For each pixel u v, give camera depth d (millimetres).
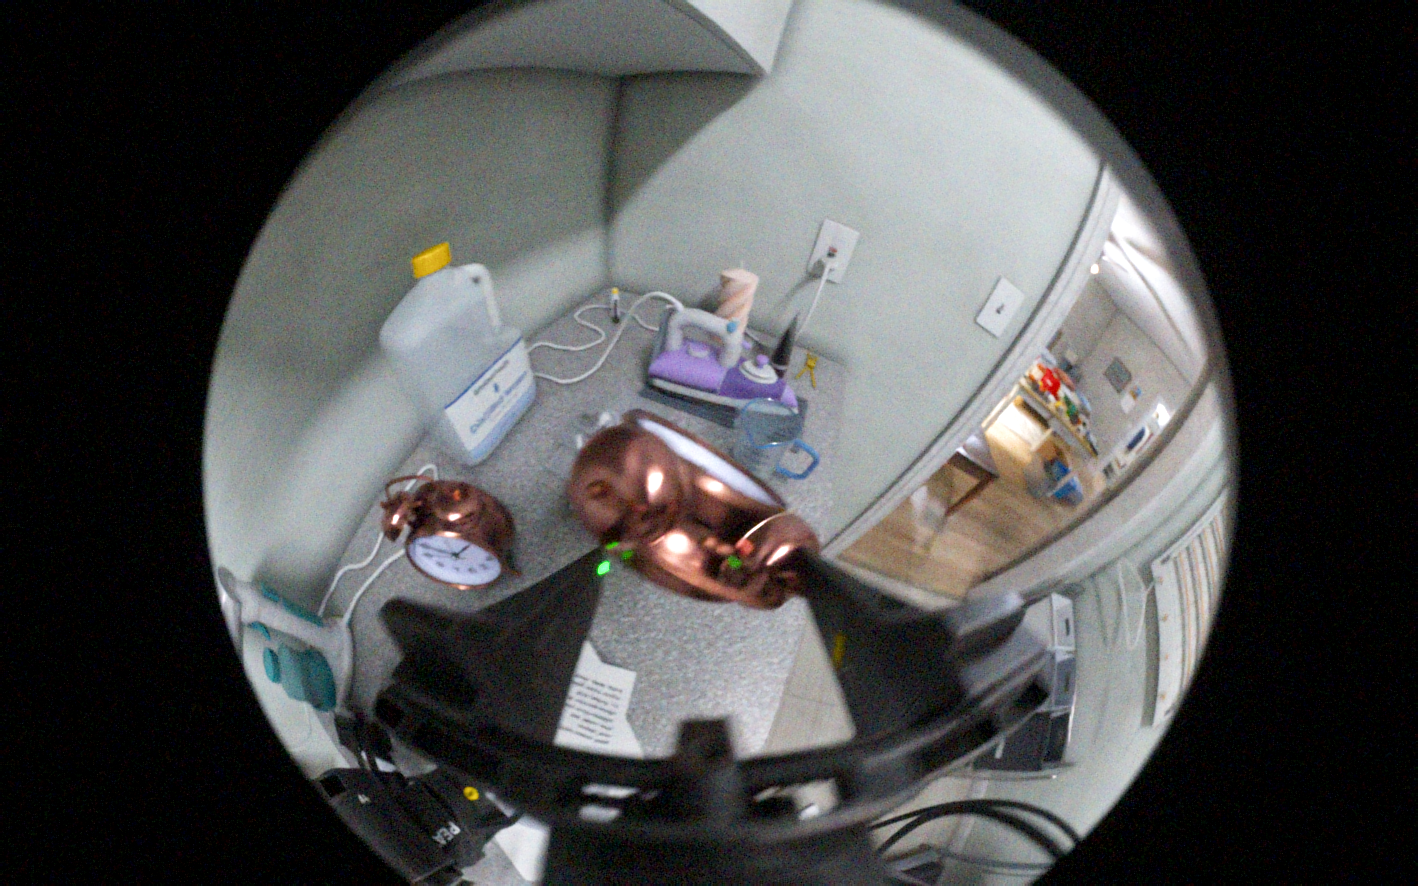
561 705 73
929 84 154
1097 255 186
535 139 261
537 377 467
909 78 162
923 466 761
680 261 601
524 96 172
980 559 1507
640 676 263
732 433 467
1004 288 374
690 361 447
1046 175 160
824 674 1060
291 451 118
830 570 99
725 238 534
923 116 216
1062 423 1510
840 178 374
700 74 262
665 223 539
